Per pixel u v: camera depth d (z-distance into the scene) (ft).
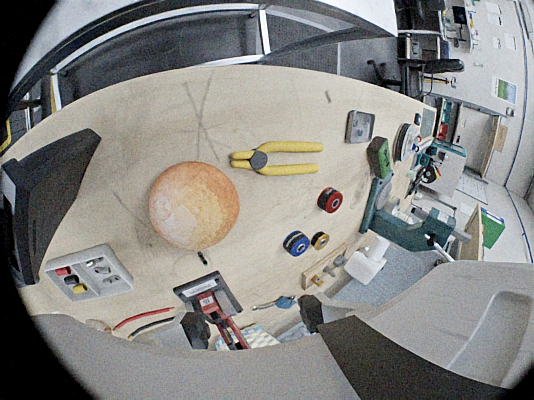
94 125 0.253
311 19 3.211
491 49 2.970
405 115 1.620
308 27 3.272
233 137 0.608
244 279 0.954
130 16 0.219
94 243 0.316
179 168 0.423
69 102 0.842
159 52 1.780
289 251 1.003
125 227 0.417
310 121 0.814
